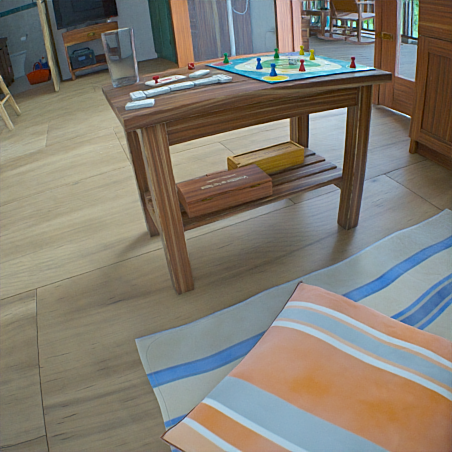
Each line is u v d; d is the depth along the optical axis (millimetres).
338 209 1036
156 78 694
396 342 510
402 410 404
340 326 551
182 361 657
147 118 547
